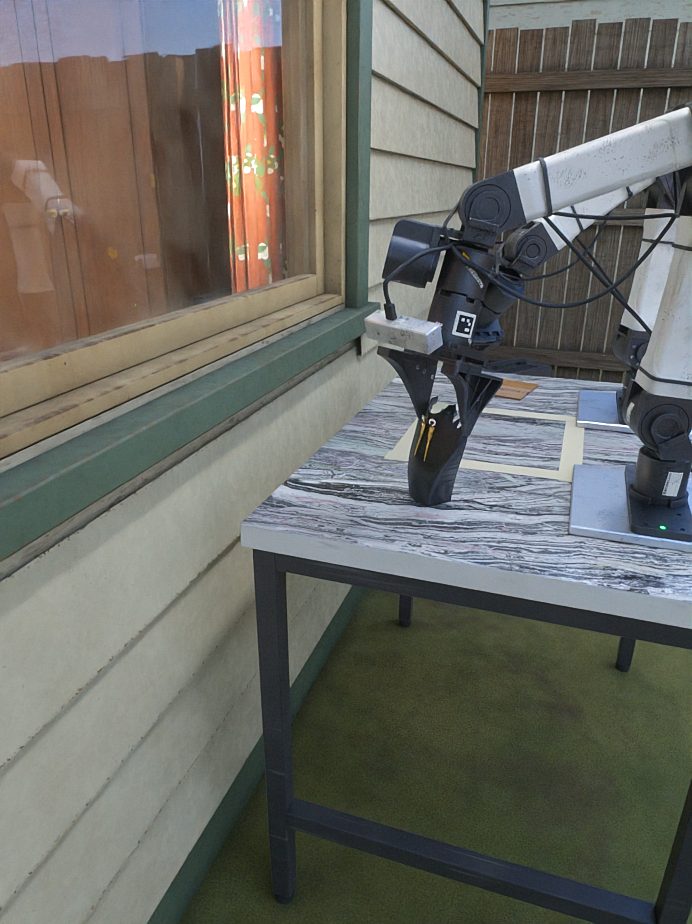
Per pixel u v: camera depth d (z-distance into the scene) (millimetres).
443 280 756
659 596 673
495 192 697
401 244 742
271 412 1159
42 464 631
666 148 674
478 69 2574
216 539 998
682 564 730
